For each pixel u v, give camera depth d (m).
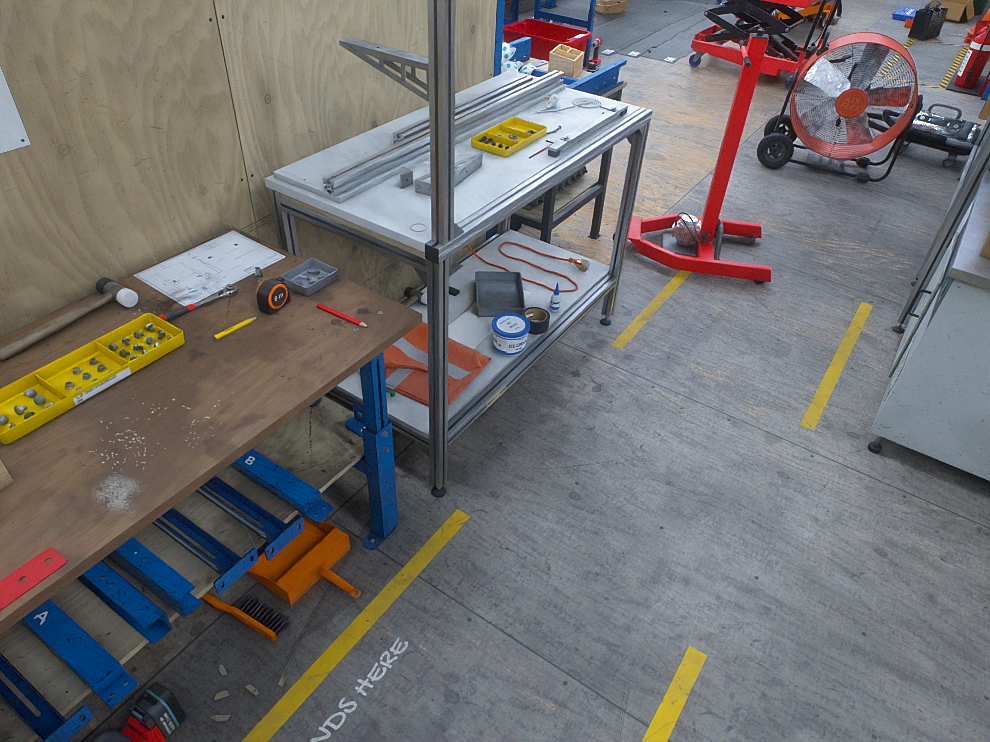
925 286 2.885
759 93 5.390
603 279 2.812
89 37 1.456
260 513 1.731
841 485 2.349
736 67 5.872
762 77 5.697
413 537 2.108
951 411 2.227
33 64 1.390
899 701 1.795
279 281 1.628
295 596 1.914
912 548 2.165
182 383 1.436
